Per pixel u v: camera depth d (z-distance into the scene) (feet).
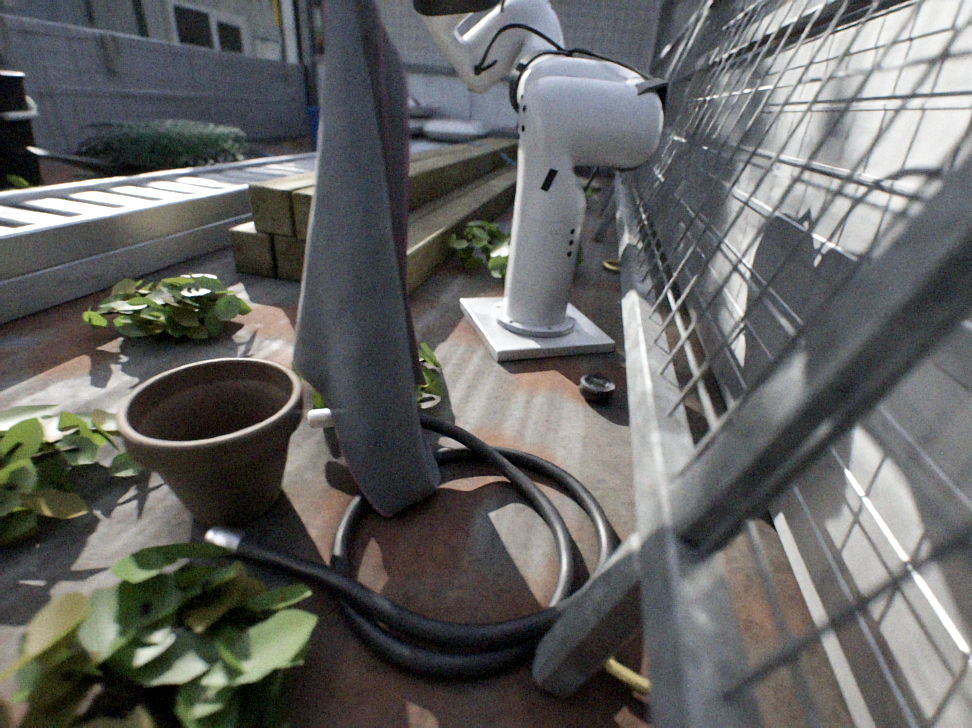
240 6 18.325
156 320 1.784
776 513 1.281
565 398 1.781
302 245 2.465
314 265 1.079
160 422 1.101
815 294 1.324
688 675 0.465
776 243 1.662
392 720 0.817
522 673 0.904
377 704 0.836
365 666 0.890
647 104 1.740
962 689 0.684
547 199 1.860
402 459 1.124
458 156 4.482
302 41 9.151
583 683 0.897
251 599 0.844
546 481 1.375
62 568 1.008
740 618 1.046
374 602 0.922
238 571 0.873
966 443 0.759
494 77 2.477
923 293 0.417
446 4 2.105
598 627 0.740
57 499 1.080
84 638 0.739
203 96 7.120
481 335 2.145
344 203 0.950
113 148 4.539
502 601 1.031
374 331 1.016
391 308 1.023
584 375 1.950
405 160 1.076
